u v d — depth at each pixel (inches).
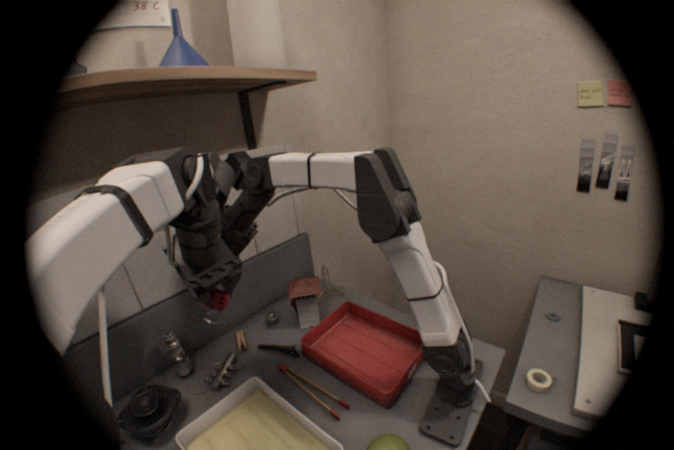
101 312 8.44
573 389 21.87
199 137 23.53
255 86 23.08
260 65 21.13
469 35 34.57
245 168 21.43
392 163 16.57
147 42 18.65
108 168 18.61
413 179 47.67
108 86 12.95
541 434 37.53
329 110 35.10
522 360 26.00
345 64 35.74
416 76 41.23
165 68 14.60
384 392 18.62
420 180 46.91
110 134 18.27
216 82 18.41
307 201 35.00
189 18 20.52
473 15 33.28
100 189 7.69
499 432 46.43
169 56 17.06
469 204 42.98
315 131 33.93
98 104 17.19
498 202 40.06
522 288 41.78
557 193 34.58
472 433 16.81
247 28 20.01
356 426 18.23
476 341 24.31
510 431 24.65
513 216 39.32
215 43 22.73
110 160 18.62
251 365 23.98
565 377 23.24
